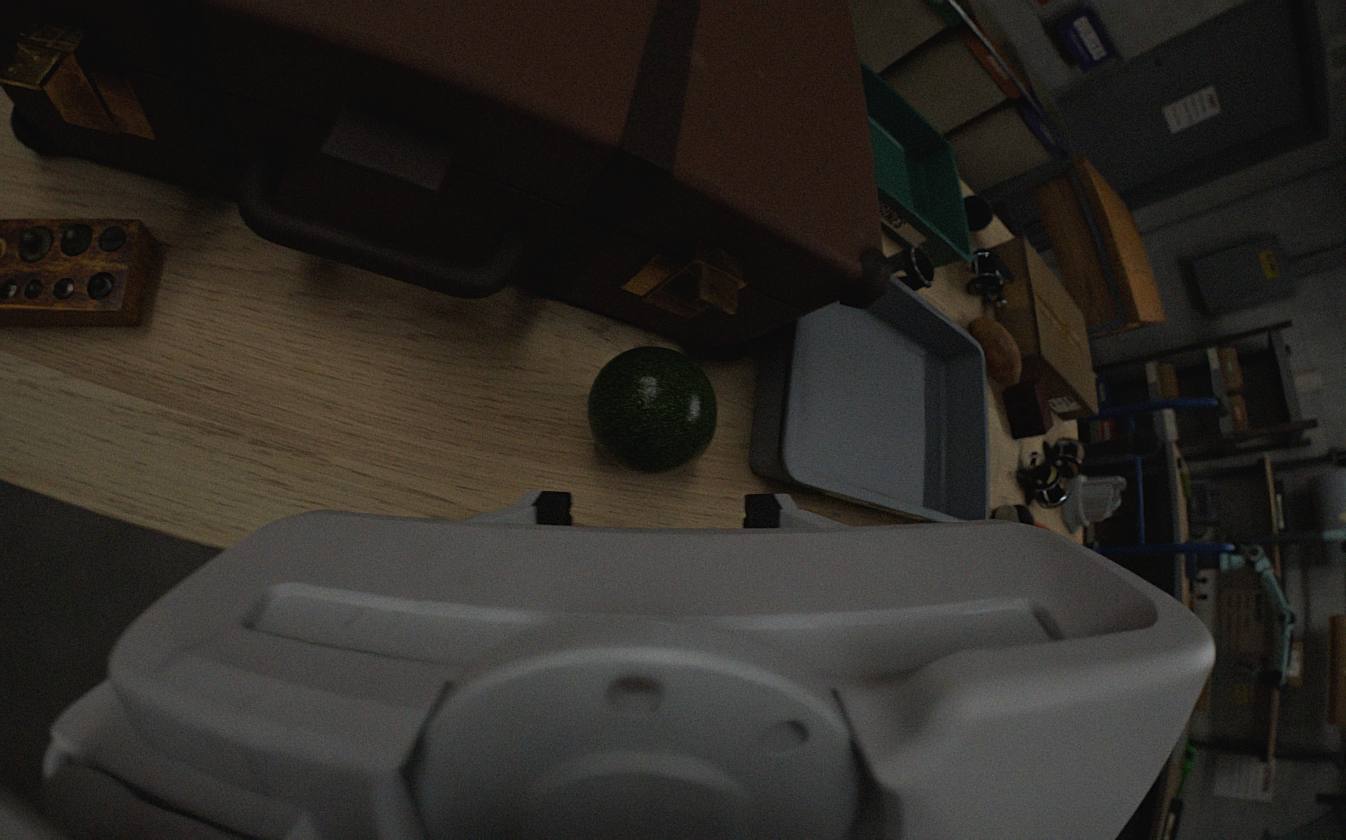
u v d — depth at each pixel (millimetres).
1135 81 1583
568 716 51
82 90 112
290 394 226
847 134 268
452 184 206
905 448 477
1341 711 845
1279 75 1174
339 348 243
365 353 250
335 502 229
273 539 94
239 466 206
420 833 56
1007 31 1545
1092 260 1111
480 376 282
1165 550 803
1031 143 1619
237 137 171
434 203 220
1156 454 1647
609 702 50
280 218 176
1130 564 2042
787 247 227
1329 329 1337
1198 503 1594
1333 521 1083
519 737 52
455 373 275
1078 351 721
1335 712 867
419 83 149
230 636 60
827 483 334
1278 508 1329
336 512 113
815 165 241
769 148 224
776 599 82
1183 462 1756
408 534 103
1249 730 1251
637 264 260
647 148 183
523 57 163
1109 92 1694
